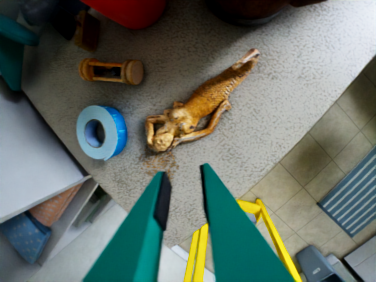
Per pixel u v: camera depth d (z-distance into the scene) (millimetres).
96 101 220
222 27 173
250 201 1100
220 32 174
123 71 170
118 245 51
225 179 199
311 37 153
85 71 181
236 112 185
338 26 145
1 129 197
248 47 171
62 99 234
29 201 164
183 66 189
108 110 195
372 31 137
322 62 155
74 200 394
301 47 157
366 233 944
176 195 215
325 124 922
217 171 199
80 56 216
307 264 938
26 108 266
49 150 244
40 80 240
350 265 913
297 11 151
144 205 68
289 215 1054
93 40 198
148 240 54
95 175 240
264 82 173
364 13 136
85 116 199
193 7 175
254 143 186
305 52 158
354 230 958
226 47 176
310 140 958
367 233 942
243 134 187
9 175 165
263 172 188
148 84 200
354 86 845
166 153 209
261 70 172
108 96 215
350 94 858
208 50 180
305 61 160
